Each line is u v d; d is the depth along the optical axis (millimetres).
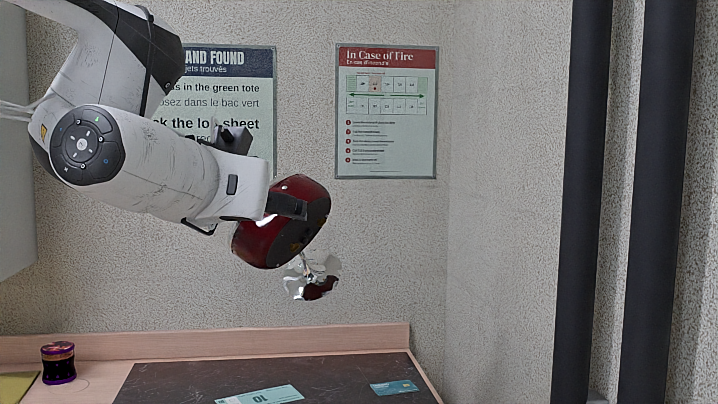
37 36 1213
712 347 562
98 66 558
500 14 1072
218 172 618
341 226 1358
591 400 734
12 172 1140
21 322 1282
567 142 701
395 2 1311
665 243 557
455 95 1334
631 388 584
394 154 1351
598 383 761
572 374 719
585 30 671
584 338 714
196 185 591
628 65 692
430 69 1338
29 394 1128
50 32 1216
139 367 1263
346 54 1307
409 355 1356
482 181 1171
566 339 718
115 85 564
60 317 1293
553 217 880
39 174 1248
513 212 1024
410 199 1373
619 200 714
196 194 595
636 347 577
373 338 1382
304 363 1299
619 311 714
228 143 698
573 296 708
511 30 1025
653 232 558
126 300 1309
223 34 1266
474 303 1222
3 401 1085
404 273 1395
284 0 1276
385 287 1392
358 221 1362
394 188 1365
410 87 1337
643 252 566
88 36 555
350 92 1319
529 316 963
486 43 1142
